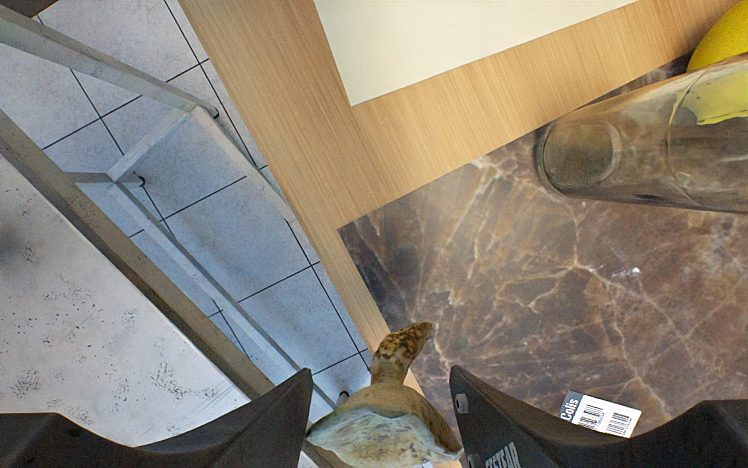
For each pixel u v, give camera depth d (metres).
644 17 0.226
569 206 0.245
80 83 0.963
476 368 0.264
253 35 0.222
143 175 1.009
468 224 0.245
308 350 1.113
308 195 0.240
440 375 0.265
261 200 1.030
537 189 0.243
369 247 0.247
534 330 0.260
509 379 0.267
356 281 0.251
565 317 0.259
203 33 0.221
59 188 0.297
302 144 0.234
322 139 0.234
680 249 0.252
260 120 0.231
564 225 0.247
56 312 0.290
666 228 0.250
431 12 0.221
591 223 0.248
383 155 0.237
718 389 0.273
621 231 0.249
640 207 0.246
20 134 0.302
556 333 0.261
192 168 1.009
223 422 0.084
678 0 0.225
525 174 0.241
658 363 0.267
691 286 0.257
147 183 1.013
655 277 0.256
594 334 0.262
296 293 1.081
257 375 0.342
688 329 0.263
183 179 1.014
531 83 0.231
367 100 0.229
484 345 0.261
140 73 0.658
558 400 0.271
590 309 0.259
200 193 1.022
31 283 0.285
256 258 1.059
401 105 0.232
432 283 0.252
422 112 0.233
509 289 0.254
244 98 0.228
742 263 0.255
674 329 0.263
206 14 0.220
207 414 0.309
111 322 0.292
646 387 0.271
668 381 0.270
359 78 0.227
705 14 0.227
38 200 0.274
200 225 1.038
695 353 0.267
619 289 0.256
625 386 0.270
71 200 0.299
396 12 0.221
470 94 0.232
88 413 0.306
